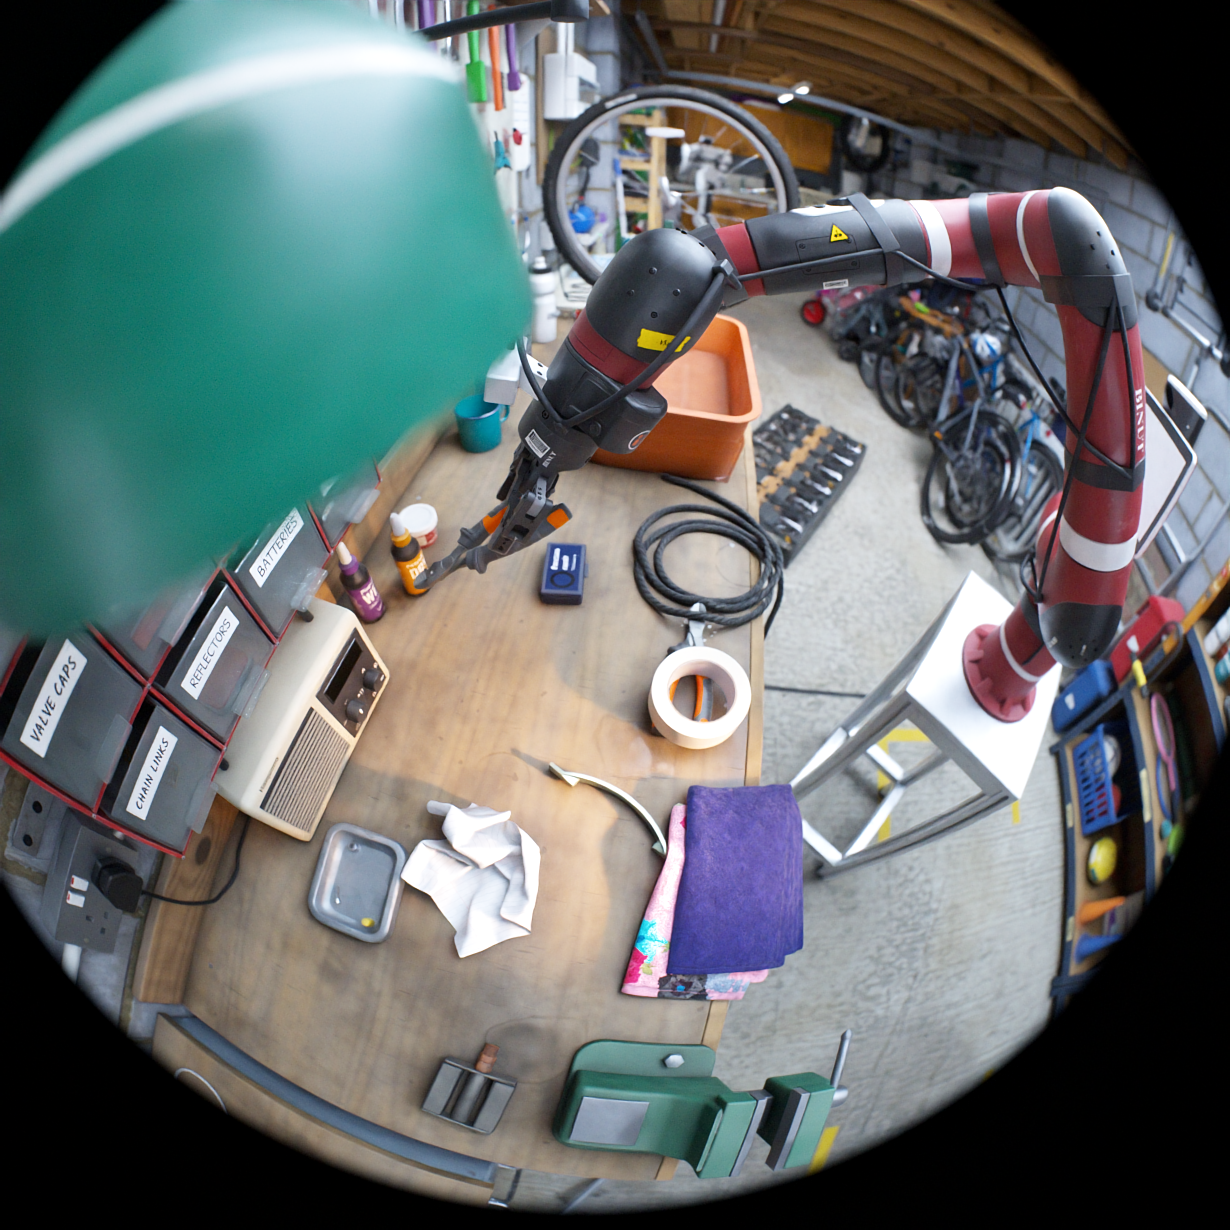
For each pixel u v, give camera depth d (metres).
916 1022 0.600
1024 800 1.061
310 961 0.315
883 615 1.714
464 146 0.055
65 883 0.133
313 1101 0.175
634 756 0.523
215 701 0.291
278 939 0.325
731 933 0.349
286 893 0.370
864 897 0.987
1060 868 0.794
